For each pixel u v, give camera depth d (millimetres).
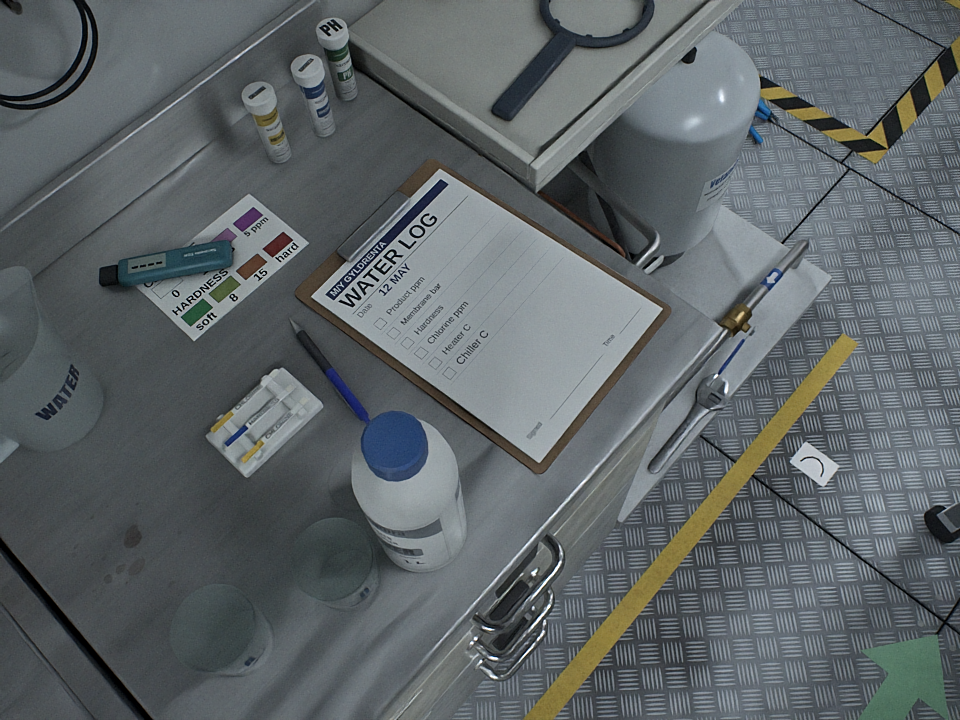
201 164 978
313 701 719
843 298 1901
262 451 807
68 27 788
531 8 1072
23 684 892
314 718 713
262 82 896
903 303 1890
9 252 871
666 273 1827
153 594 762
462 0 1082
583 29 1054
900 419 1770
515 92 997
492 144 952
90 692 727
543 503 788
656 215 1602
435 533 661
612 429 819
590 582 1642
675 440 1649
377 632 742
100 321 889
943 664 1557
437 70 1031
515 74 1024
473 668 1257
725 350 1741
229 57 941
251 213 942
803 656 1570
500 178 956
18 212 856
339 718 712
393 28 1064
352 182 960
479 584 758
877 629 1587
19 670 898
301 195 954
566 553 1255
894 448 1742
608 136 1521
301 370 857
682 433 1654
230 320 885
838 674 1555
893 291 1905
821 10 2294
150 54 874
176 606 757
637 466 1259
